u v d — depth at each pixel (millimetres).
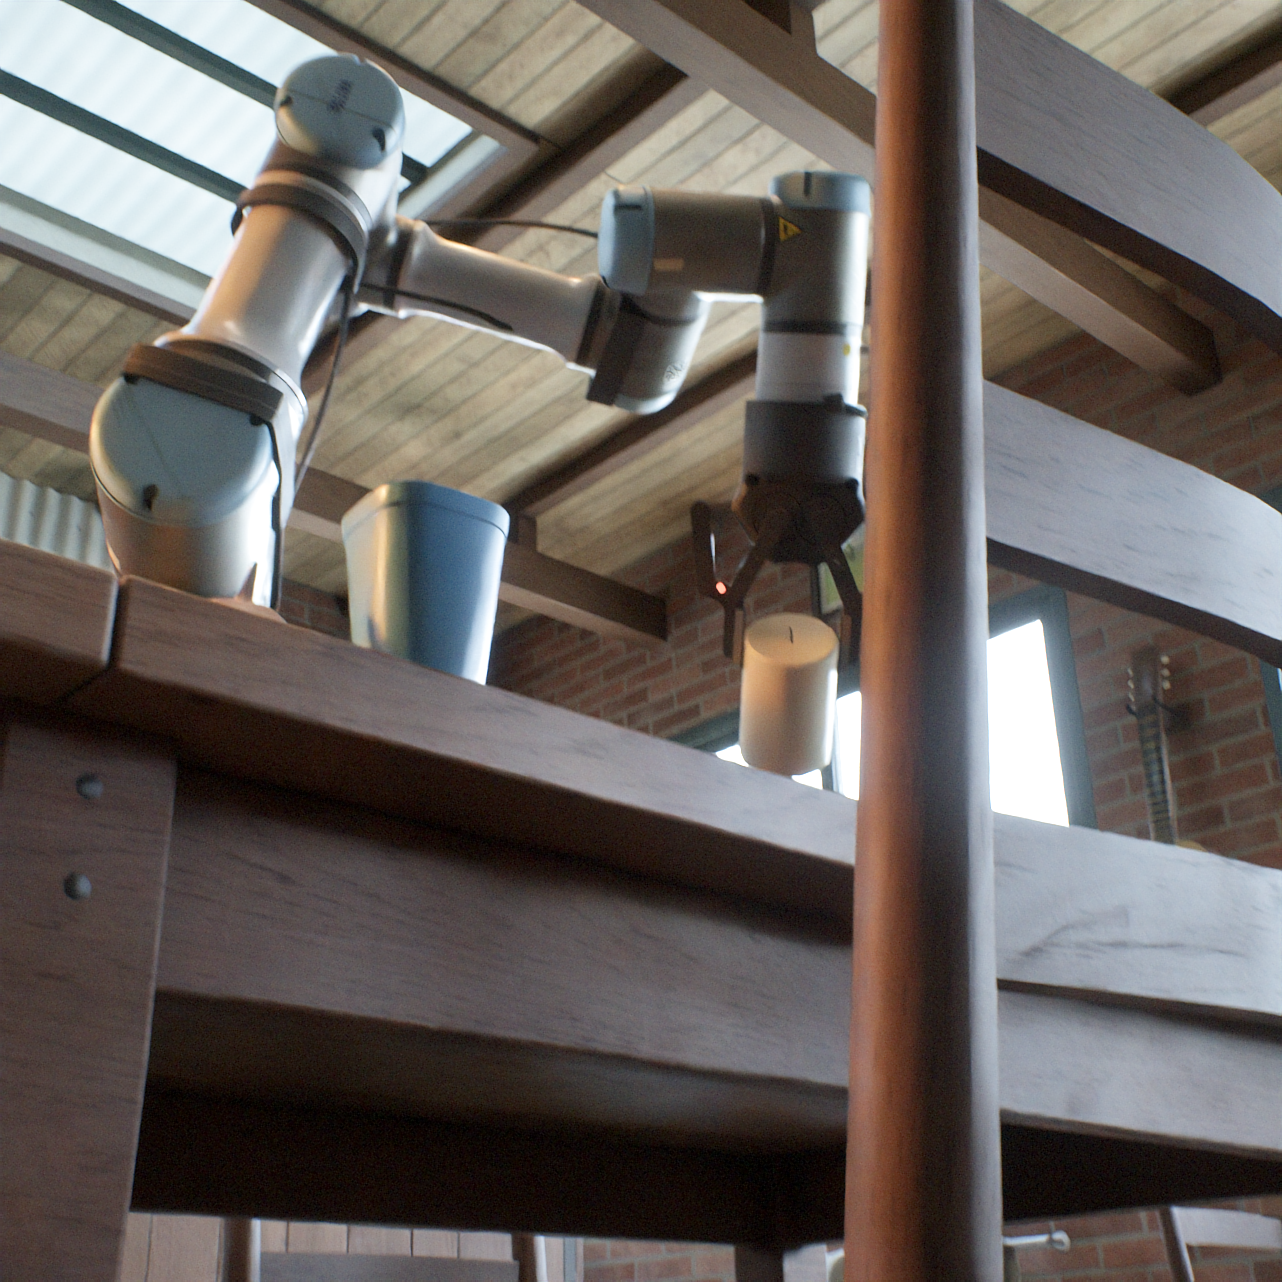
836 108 3433
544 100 3850
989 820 414
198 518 851
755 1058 774
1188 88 3850
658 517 5675
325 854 652
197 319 921
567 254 4368
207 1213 1254
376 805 672
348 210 965
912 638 424
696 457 5321
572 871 736
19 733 560
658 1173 1559
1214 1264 3714
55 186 4311
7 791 551
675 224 989
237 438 859
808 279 1011
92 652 541
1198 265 552
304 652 598
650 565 5912
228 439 857
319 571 5987
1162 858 472
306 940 634
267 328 917
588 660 6030
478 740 639
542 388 4942
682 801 704
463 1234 3164
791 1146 1605
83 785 569
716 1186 1602
